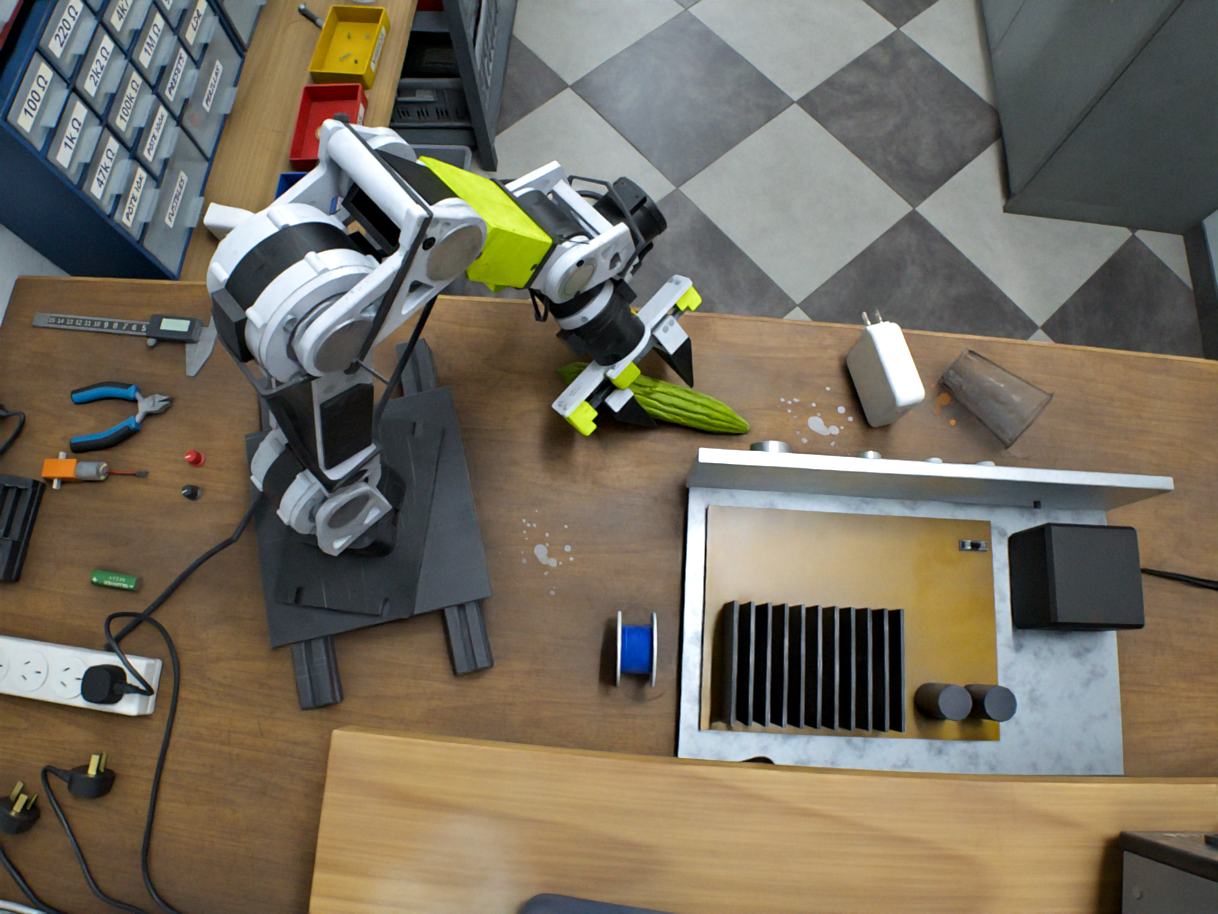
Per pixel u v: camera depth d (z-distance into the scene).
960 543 0.656
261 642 0.670
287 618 0.640
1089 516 0.671
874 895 0.279
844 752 0.620
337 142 0.350
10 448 0.725
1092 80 1.384
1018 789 0.288
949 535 0.661
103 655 0.638
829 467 0.593
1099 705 0.625
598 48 1.951
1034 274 1.751
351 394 0.427
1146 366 0.729
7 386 0.744
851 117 1.880
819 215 1.800
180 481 0.712
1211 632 0.655
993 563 0.661
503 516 0.698
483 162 1.813
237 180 0.922
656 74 1.924
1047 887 0.277
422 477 0.663
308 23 0.992
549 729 0.646
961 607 0.643
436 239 0.358
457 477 0.672
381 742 0.298
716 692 0.628
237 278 0.341
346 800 0.292
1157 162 1.533
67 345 0.755
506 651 0.665
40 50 0.619
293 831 0.625
